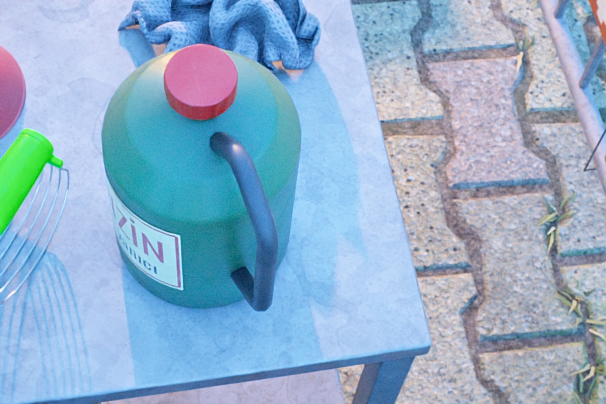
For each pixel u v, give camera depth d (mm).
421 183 1677
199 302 884
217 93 733
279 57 989
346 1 1041
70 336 885
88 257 916
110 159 780
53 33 1008
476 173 1690
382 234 940
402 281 923
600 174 1535
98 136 965
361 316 907
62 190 940
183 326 895
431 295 1600
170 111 760
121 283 907
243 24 999
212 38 985
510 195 1681
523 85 1768
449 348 1566
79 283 905
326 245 933
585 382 1559
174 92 731
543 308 1600
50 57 997
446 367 1554
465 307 1597
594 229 1660
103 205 937
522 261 1631
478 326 1584
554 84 1770
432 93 1749
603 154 1537
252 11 988
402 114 1728
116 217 838
